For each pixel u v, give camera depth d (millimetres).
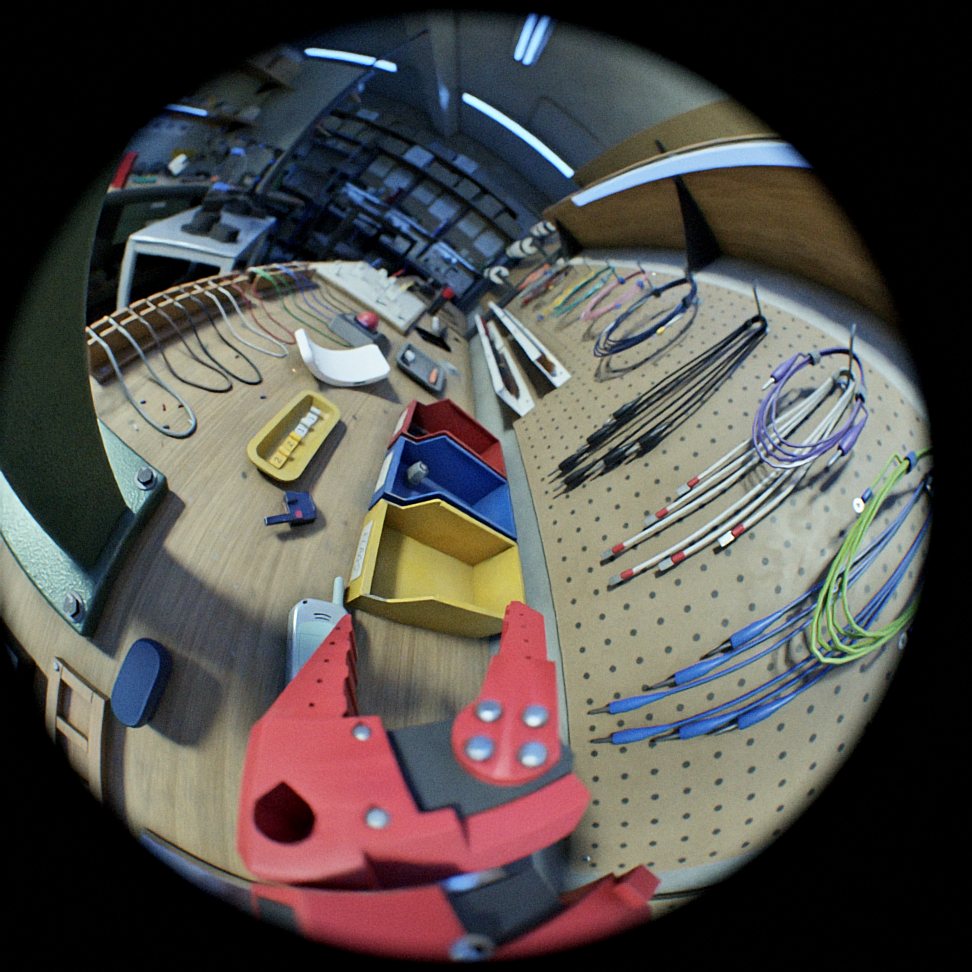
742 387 163
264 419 243
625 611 189
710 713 79
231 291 250
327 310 460
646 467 238
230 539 165
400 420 399
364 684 176
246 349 262
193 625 110
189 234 336
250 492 197
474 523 278
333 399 339
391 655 209
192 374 188
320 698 50
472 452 365
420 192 2120
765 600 94
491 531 291
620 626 185
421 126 1304
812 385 85
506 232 2414
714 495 165
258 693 117
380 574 248
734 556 131
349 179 1843
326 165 1599
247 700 108
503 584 293
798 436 101
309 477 253
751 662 81
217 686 99
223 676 107
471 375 866
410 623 239
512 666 58
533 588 296
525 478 409
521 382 546
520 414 475
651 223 313
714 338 204
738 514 140
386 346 548
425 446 346
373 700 172
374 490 306
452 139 1497
